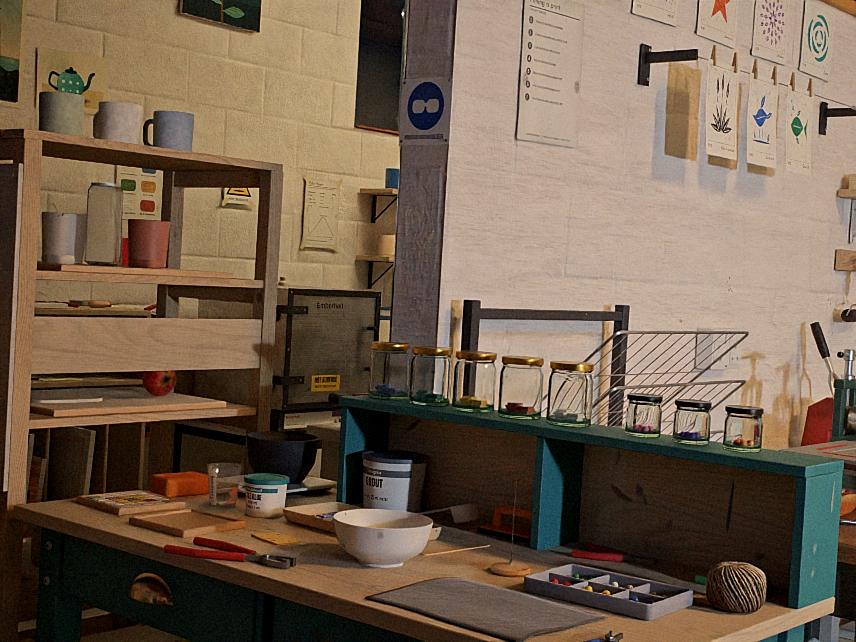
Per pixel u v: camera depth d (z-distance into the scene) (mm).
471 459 2346
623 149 2887
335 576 1851
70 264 2404
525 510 2190
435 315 2456
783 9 3410
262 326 2668
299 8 5541
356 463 2414
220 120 5253
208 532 2085
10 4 4506
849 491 2896
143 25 4937
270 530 2140
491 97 2519
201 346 2552
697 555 2052
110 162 2711
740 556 2005
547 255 2696
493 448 2314
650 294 3017
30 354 2260
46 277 2279
